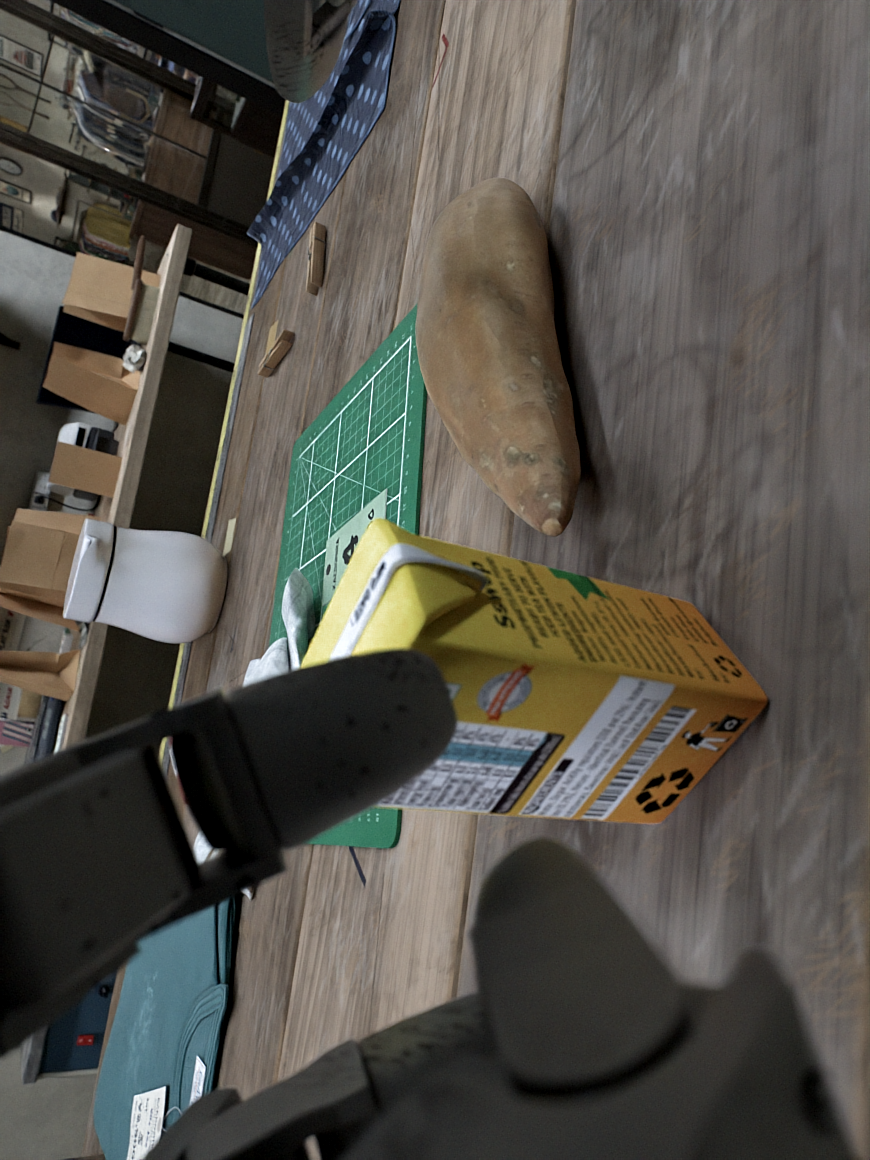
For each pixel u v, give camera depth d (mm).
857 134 210
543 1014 58
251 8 2626
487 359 278
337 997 369
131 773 95
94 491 1981
